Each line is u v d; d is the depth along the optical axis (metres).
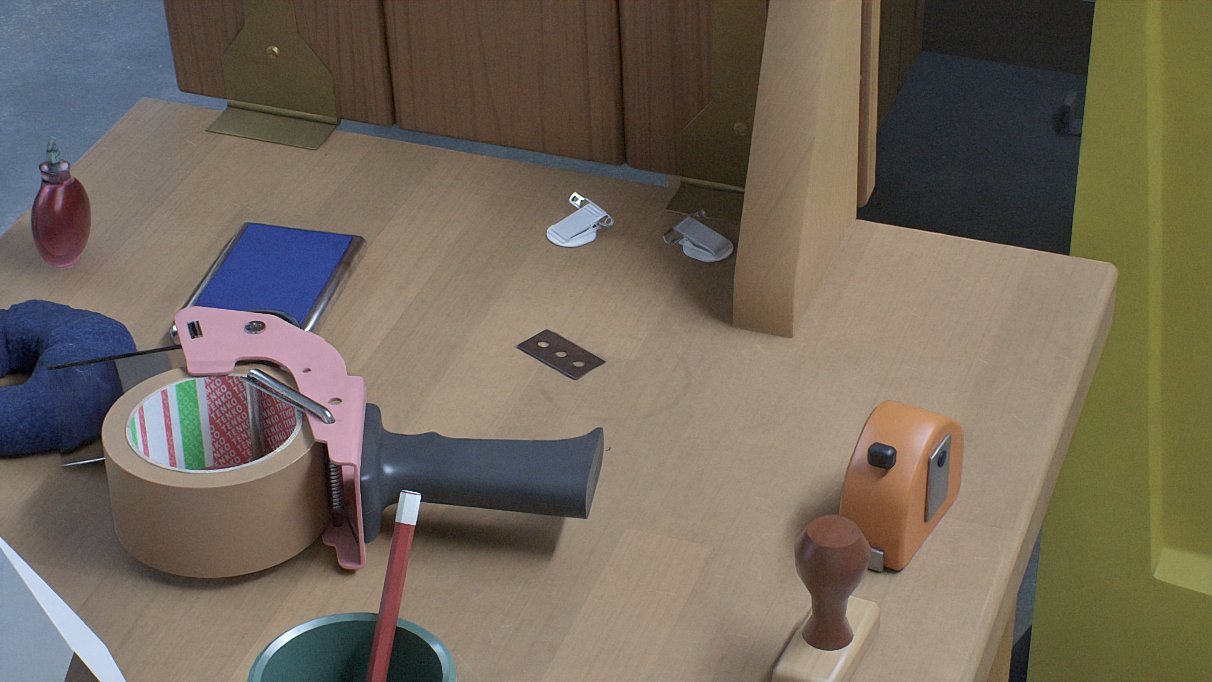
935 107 3.528
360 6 1.485
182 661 1.151
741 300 1.355
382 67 1.507
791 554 1.210
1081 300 1.385
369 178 1.493
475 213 1.461
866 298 1.388
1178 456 2.073
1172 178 1.946
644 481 1.257
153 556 1.188
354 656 1.034
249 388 1.222
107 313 1.379
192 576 1.186
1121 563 2.127
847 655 1.123
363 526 1.186
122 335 1.312
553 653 1.154
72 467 1.268
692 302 1.386
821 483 1.255
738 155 1.460
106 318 1.319
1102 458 2.081
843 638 1.125
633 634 1.164
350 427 1.187
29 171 3.398
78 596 1.188
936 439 1.191
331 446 1.174
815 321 1.370
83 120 3.509
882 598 1.184
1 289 1.399
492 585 1.193
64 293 1.395
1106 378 2.040
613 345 1.353
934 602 1.182
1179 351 2.022
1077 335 1.358
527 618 1.174
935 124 3.490
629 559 1.208
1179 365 2.028
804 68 1.317
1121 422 2.055
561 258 1.422
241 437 1.250
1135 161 1.929
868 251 1.426
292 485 1.179
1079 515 2.121
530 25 1.454
